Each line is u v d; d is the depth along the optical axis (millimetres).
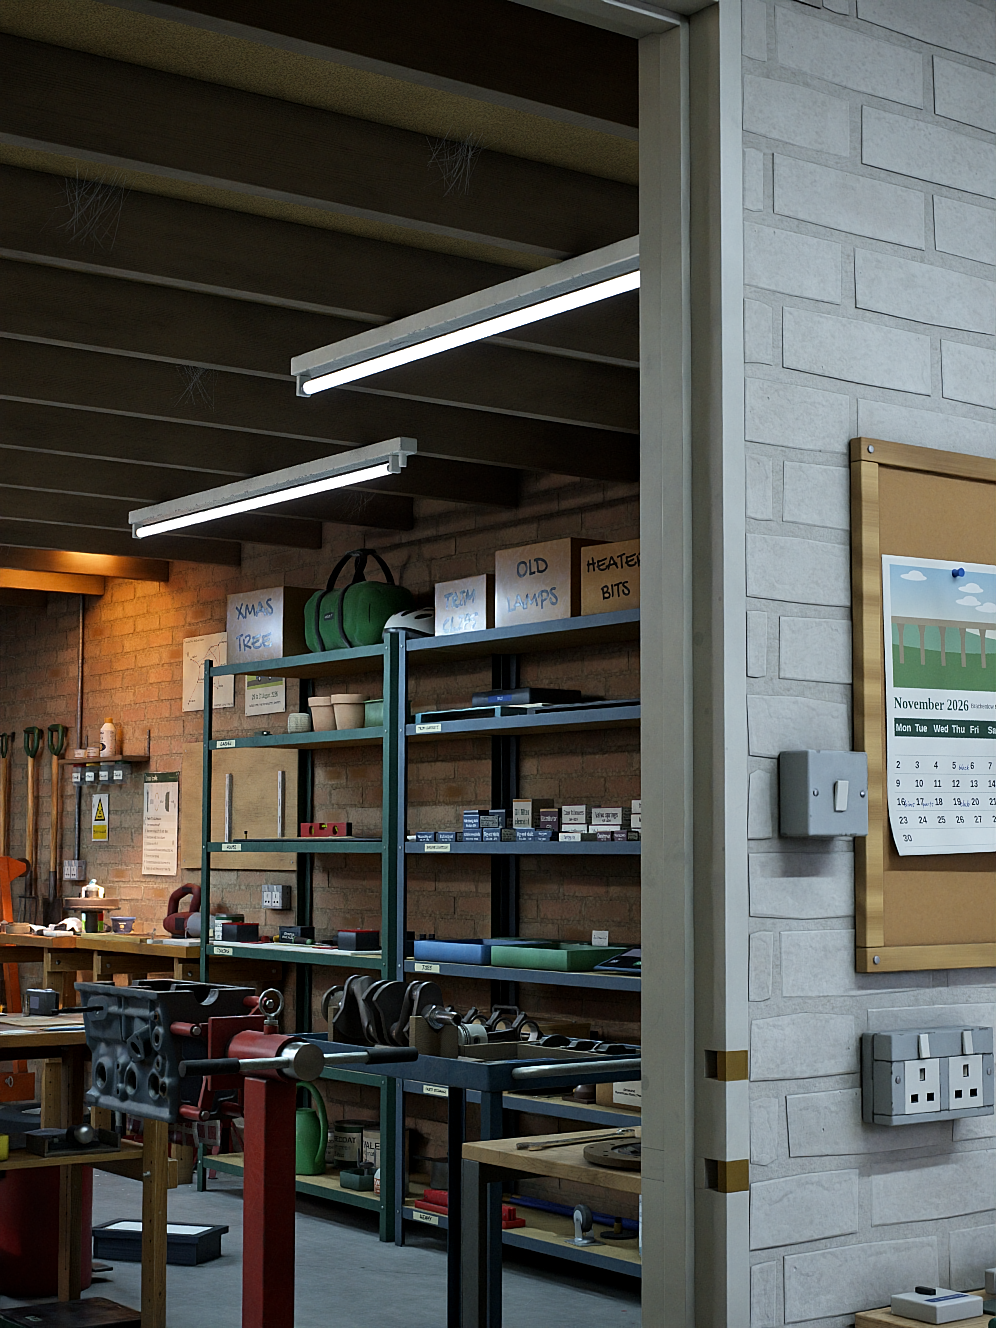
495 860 6802
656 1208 1999
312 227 4317
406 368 5166
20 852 9840
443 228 3781
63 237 3985
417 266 4467
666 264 2041
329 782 7692
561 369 5454
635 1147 2318
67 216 3992
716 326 1996
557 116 3200
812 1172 1991
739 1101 1939
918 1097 2022
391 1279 5905
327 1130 7006
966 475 2157
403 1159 6457
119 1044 3740
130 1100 3695
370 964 6616
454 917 7022
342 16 2941
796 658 2020
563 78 3171
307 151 3607
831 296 2082
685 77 2042
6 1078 9201
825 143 2093
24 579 9046
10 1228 5667
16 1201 5667
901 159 2155
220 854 8273
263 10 2864
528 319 4072
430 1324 5344
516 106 3157
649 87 2095
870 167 2130
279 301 4290
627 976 5679
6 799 10005
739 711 1971
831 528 2062
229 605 7561
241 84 3513
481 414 6043
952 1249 2096
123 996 3680
